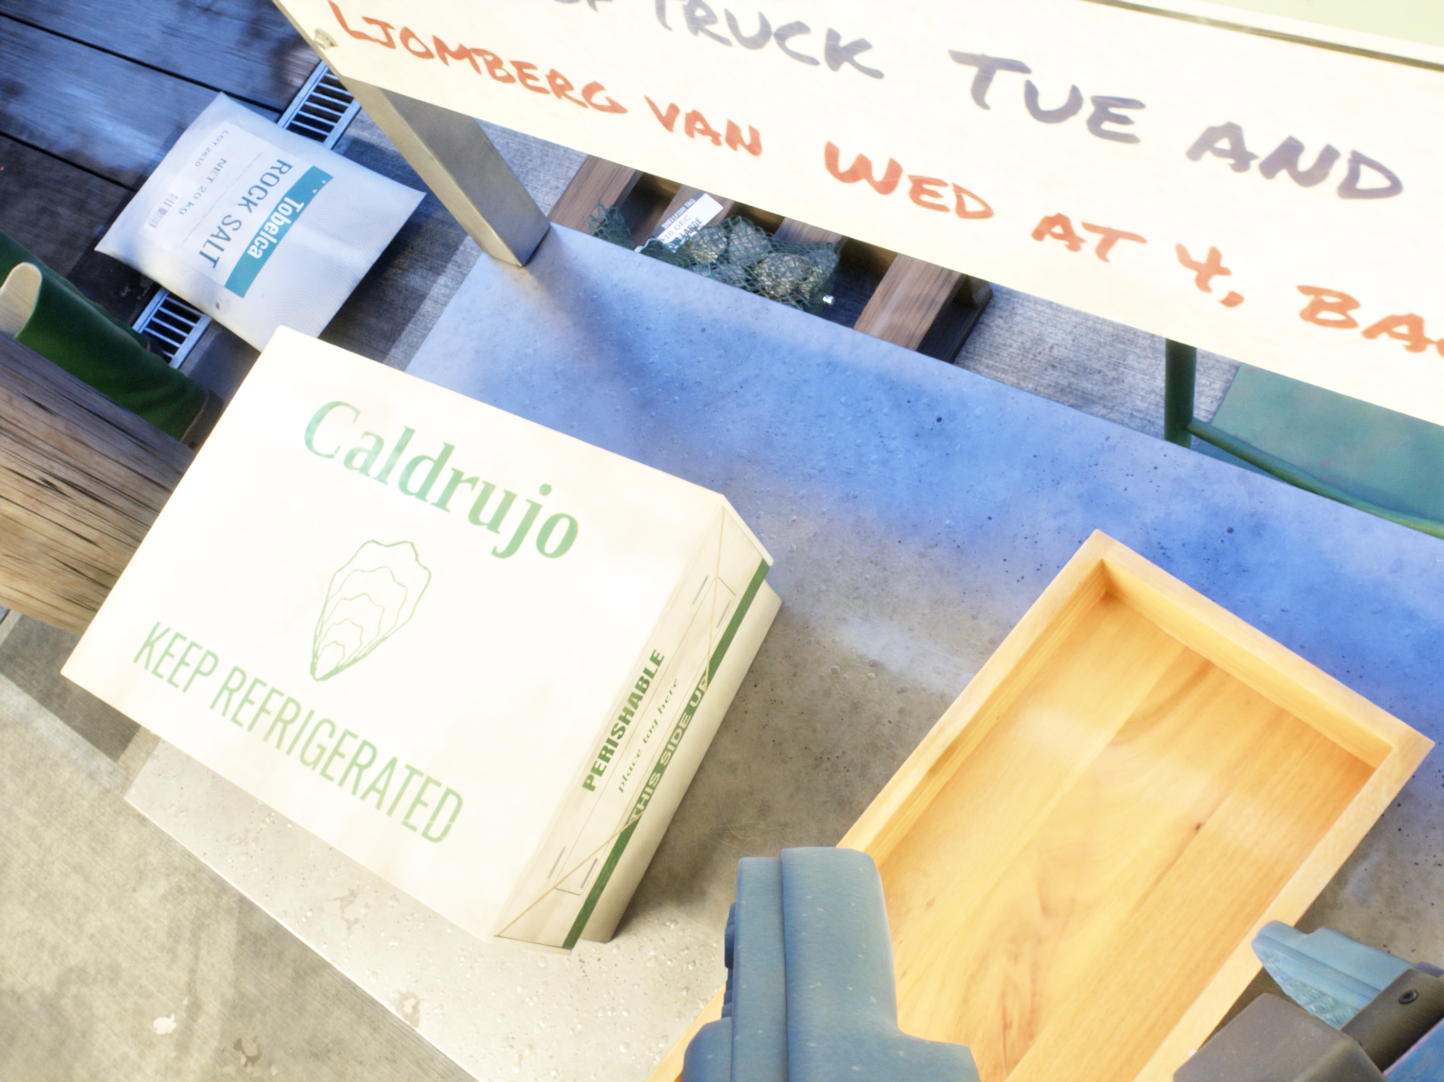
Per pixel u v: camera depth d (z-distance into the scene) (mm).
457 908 484
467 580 538
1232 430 1461
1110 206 369
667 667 525
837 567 623
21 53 2554
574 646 510
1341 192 312
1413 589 535
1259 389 1470
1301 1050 259
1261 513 567
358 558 561
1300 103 293
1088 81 325
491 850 488
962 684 582
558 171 1962
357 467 581
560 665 509
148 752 1796
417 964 616
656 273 728
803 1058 70
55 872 1770
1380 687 525
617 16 420
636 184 1849
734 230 1589
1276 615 549
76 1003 1679
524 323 745
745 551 551
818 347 674
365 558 560
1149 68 309
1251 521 567
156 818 697
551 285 750
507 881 481
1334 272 342
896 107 381
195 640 574
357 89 634
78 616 1508
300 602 563
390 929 627
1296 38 276
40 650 1935
